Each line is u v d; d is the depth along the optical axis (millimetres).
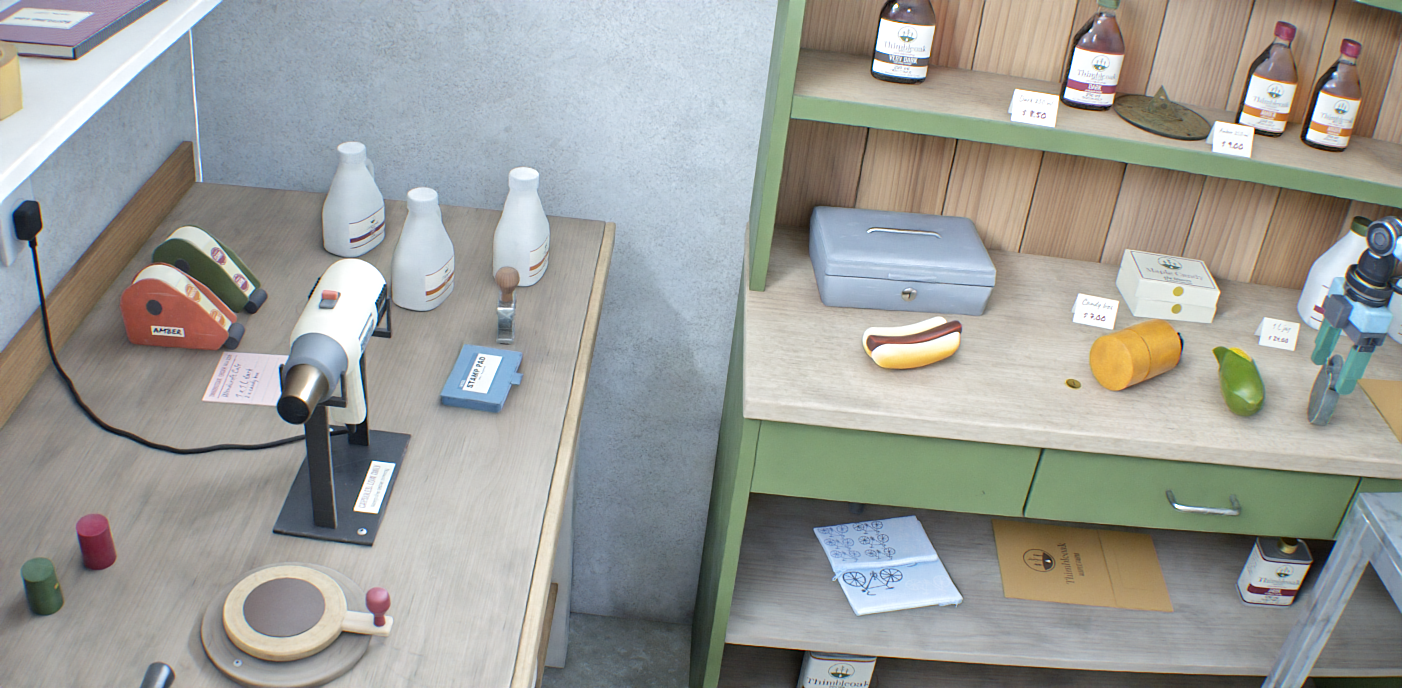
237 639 1106
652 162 1951
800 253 1902
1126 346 1627
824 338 1706
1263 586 1944
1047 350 1739
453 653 1166
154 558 1218
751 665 2255
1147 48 1795
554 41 1851
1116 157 1660
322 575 1190
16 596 1141
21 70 1094
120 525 1250
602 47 1854
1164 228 1952
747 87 1879
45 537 1217
